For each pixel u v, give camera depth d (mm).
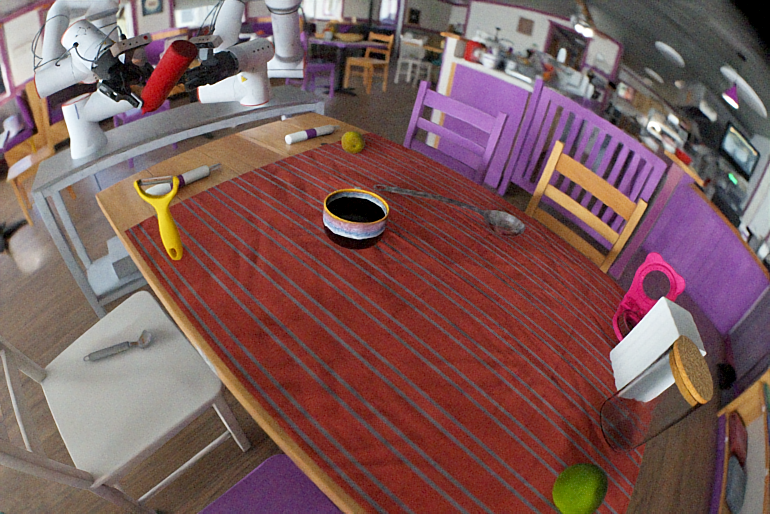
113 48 377
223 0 603
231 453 1055
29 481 857
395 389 410
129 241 560
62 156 894
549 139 2754
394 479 342
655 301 460
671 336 296
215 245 553
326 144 829
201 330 447
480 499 325
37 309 1358
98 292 1251
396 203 660
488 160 1016
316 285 507
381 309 486
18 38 1736
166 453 1029
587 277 580
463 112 995
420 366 432
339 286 508
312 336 452
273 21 766
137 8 2716
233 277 509
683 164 1004
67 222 1130
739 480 606
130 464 630
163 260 528
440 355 443
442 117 2262
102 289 1263
